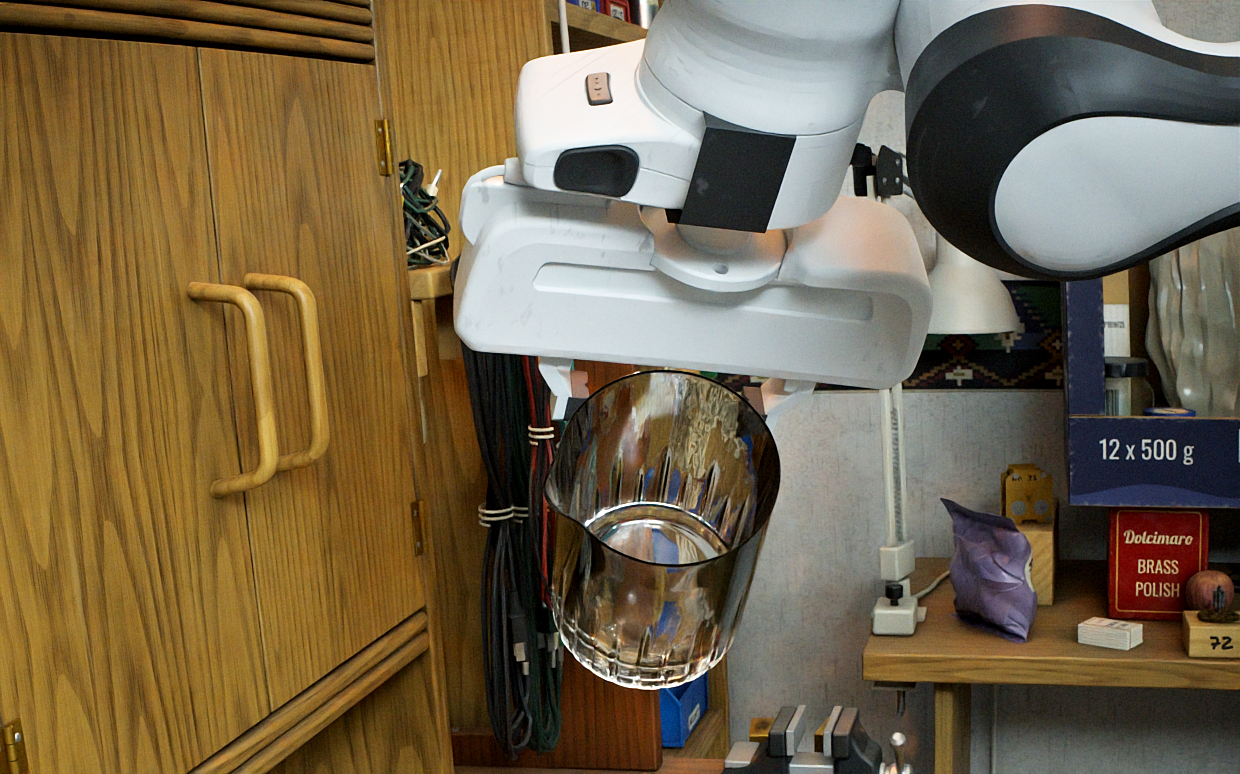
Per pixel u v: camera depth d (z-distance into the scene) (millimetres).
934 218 528
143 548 828
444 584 1501
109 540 798
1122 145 472
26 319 721
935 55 500
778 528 1997
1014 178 486
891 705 2024
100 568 791
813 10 530
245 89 901
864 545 1969
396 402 1130
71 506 765
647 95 597
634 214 653
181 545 864
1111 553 1580
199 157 858
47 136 724
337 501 1046
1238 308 1586
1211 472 1489
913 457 1914
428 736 1233
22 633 733
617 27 1526
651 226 663
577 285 674
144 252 813
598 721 1443
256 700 952
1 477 711
